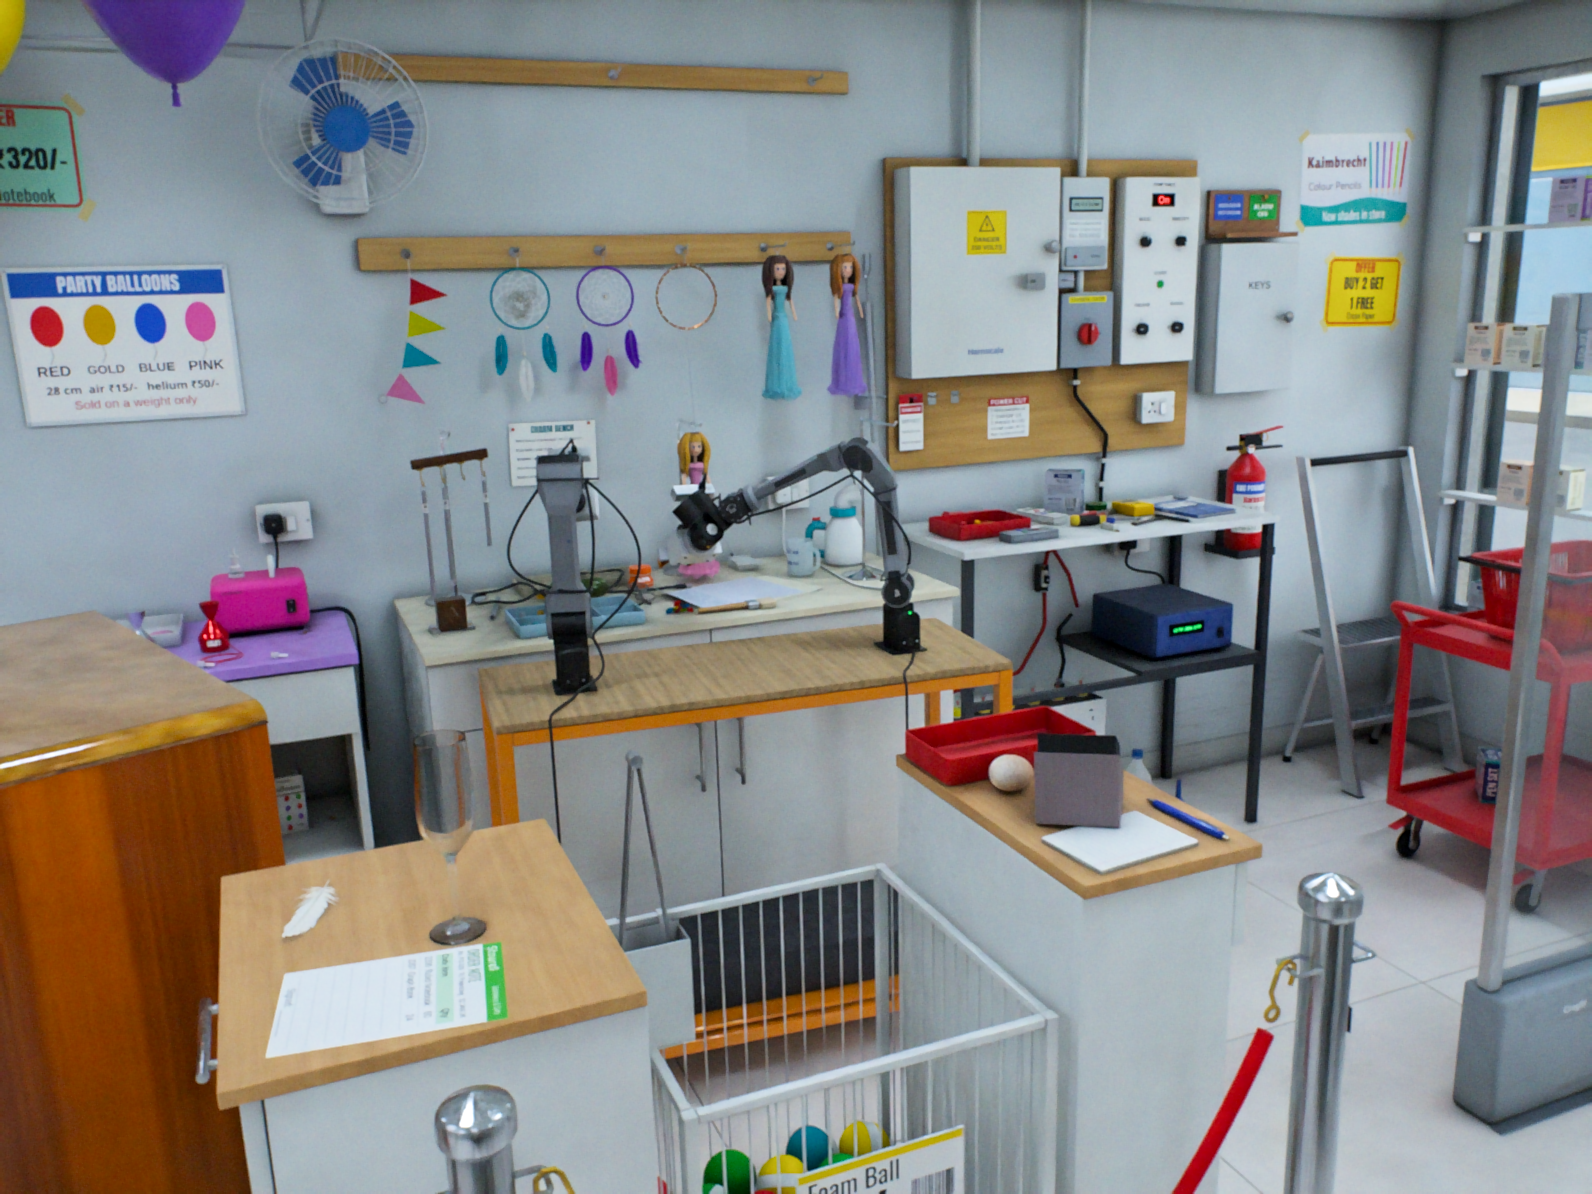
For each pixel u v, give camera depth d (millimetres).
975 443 3588
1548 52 3636
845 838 3069
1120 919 1473
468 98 2914
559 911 1412
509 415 3097
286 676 2596
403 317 2958
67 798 1502
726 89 3119
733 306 3255
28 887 1490
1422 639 3345
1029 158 3487
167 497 2848
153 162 2706
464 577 3137
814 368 3375
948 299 3358
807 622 2909
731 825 2943
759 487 2621
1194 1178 1316
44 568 2785
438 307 2983
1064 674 3896
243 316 2831
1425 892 3321
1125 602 3667
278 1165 1149
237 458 2886
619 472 3231
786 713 2937
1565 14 3579
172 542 2871
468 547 3125
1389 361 4131
